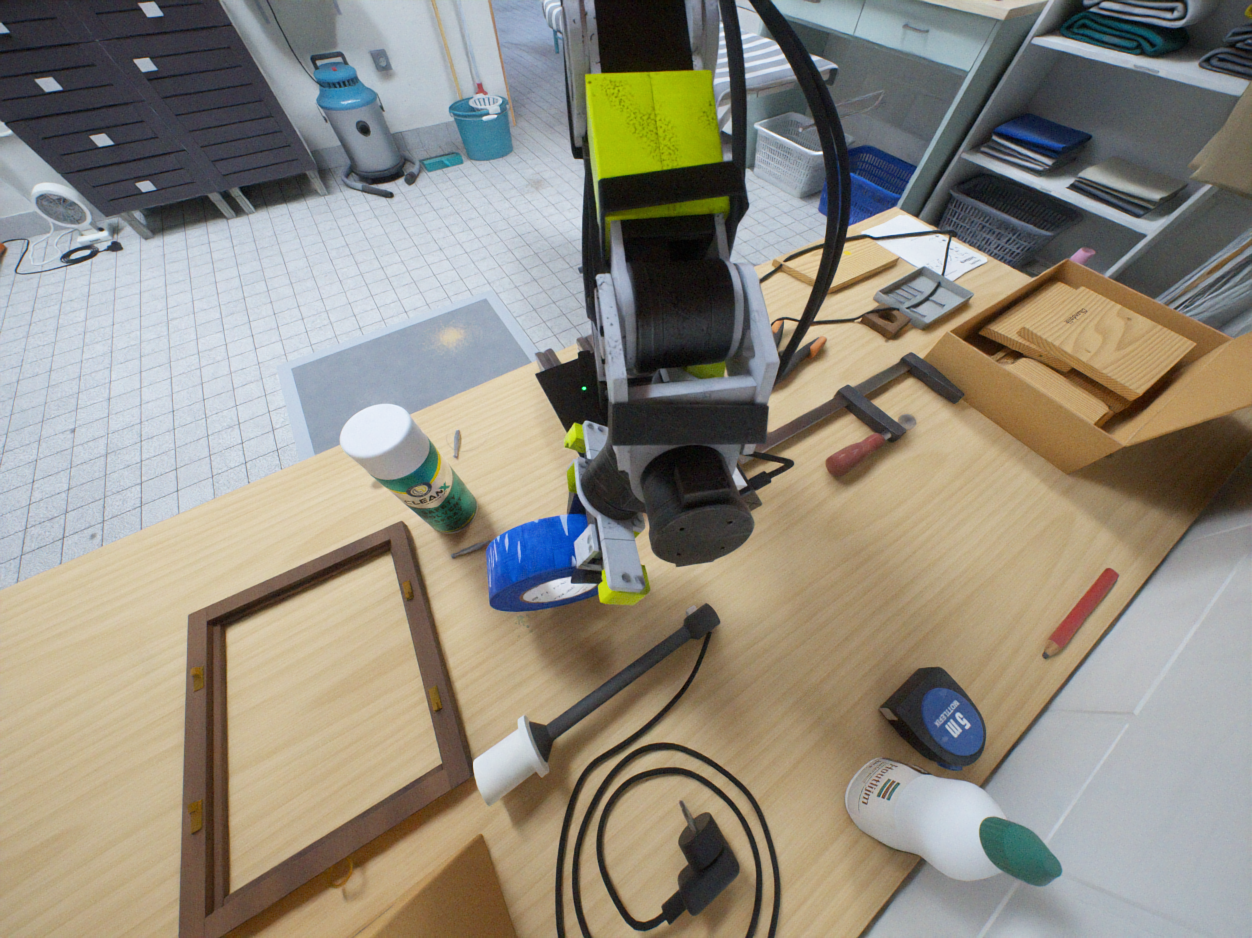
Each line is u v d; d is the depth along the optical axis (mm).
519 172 2573
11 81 1579
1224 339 594
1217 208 1499
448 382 1605
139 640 425
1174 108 1470
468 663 417
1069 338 600
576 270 2019
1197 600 401
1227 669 316
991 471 548
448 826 349
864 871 337
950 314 725
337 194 2398
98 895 325
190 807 336
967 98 1566
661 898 327
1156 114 1507
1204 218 1532
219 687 396
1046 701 404
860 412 582
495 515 506
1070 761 339
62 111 1686
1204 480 545
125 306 1834
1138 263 1719
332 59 2257
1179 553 488
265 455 1416
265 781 364
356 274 1981
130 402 1536
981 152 1740
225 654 418
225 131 1966
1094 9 1351
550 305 1871
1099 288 677
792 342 230
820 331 696
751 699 402
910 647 430
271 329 1763
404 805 344
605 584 274
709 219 200
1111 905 237
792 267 771
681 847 325
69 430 1464
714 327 191
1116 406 578
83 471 1374
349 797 359
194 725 373
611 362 177
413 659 418
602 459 281
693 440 194
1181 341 599
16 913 319
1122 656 403
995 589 463
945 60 1529
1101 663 414
